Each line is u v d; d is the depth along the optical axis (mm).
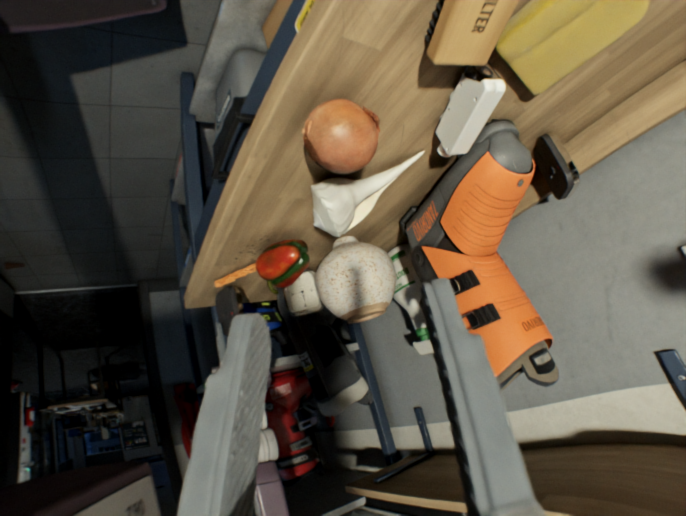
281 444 934
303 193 486
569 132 486
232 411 116
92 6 577
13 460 5099
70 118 1035
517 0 215
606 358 500
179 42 935
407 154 458
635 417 458
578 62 310
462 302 485
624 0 252
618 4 254
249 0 694
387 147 432
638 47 331
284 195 478
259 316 159
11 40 762
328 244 682
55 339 3218
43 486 259
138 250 2085
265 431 600
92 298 2538
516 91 370
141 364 5631
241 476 107
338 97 330
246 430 119
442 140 401
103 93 1000
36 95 909
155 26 855
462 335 116
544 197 572
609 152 454
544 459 535
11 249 1589
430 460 814
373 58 291
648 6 284
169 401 2266
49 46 798
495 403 94
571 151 509
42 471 6175
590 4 247
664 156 414
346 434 1226
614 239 485
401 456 974
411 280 759
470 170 435
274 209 505
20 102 911
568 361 562
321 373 764
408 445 948
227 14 713
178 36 914
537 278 620
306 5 321
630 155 450
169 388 2304
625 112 427
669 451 406
